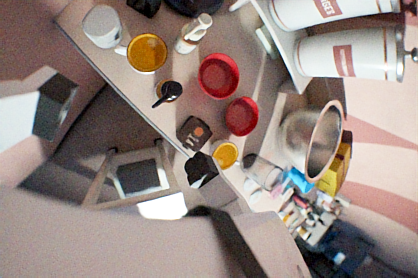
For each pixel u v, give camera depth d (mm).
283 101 396
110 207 401
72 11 147
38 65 184
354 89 285
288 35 249
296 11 176
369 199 474
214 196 86
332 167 401
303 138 303
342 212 836
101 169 646
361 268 864
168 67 253
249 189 432
